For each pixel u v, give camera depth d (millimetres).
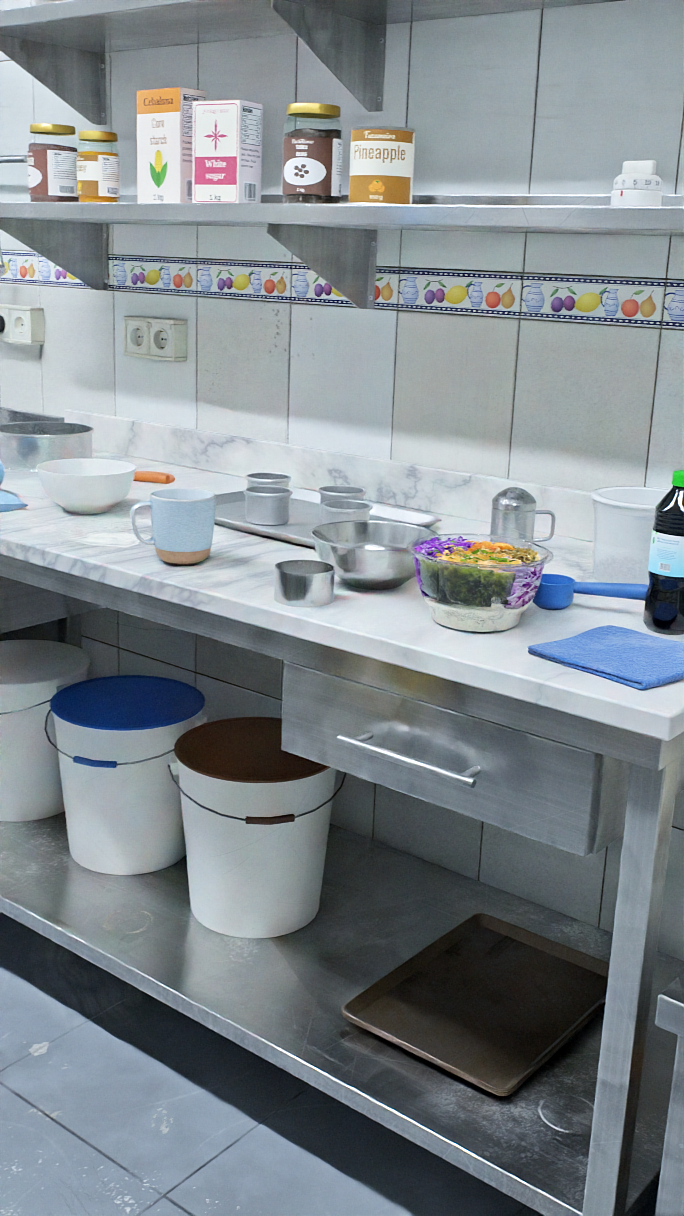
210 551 1911
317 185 2066
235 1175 1856
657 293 1945
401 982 1990
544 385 2101
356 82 2147
